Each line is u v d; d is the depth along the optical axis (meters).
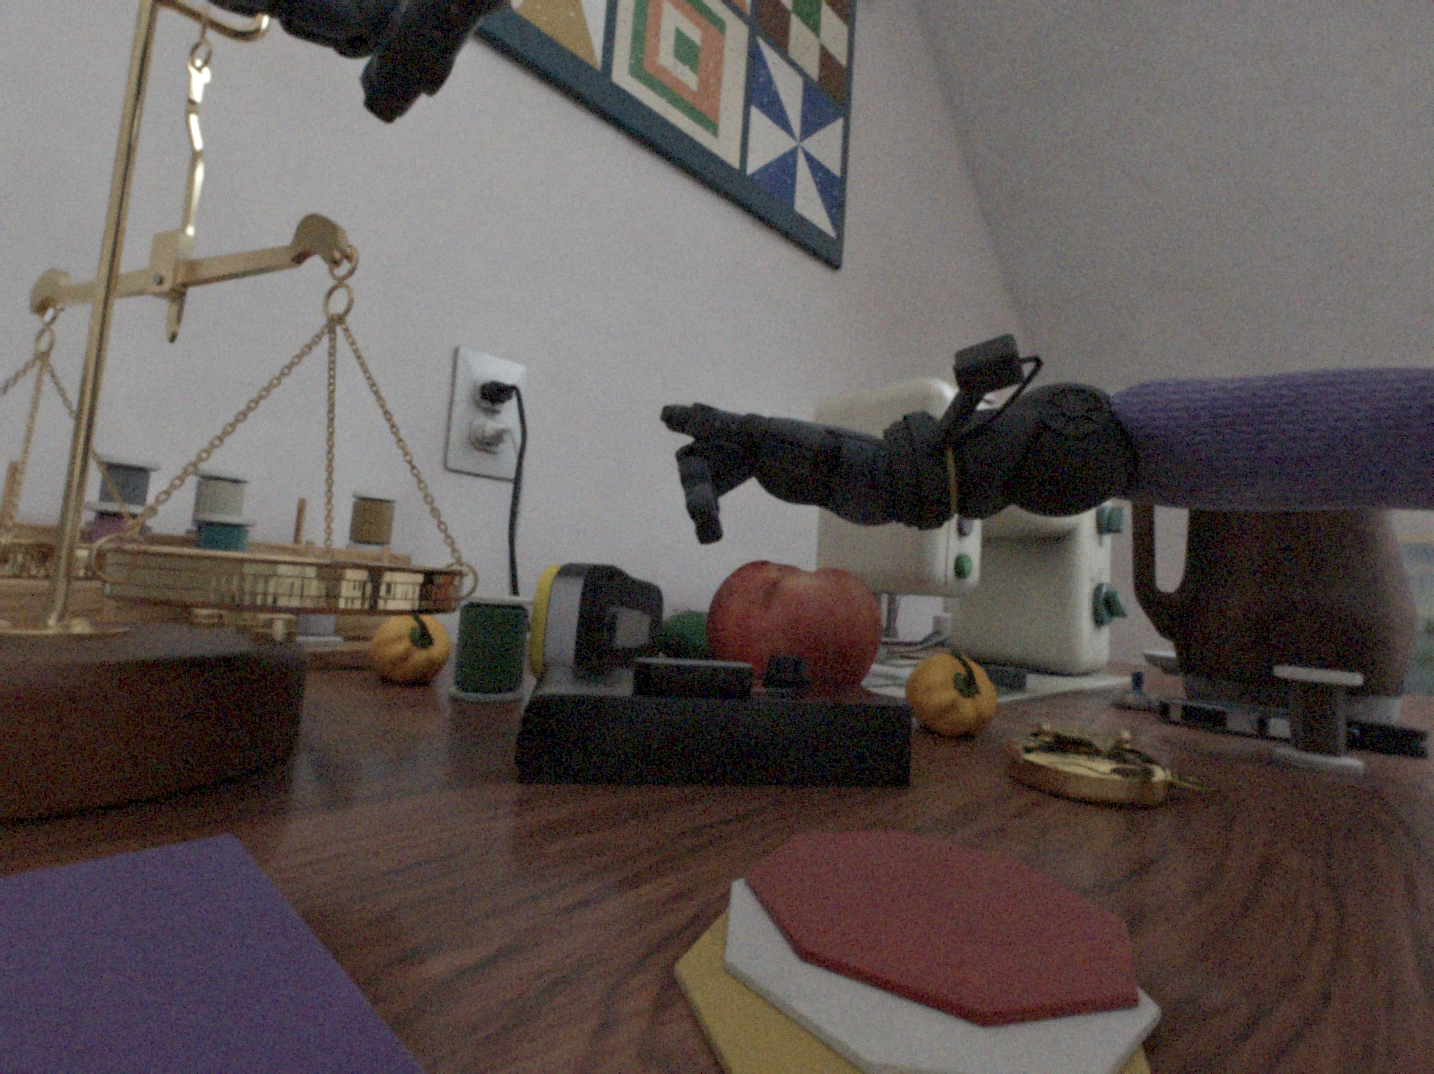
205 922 0.082
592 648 0.338
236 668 0.175
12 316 0.398
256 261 0.191
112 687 0.150
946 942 0.106
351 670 0.374
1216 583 0.449
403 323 0.555
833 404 0.501
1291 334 1.216
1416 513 1.199
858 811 0.187
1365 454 0.282
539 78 0.647
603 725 0.196
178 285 0.206
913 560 0.435
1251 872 0.161
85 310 0.420
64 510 0.191
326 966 0.075
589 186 0.686
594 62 0.675
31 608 0.319
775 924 0.111
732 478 0.384
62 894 0.087
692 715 0.201
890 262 1.095
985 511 0.348
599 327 0.692
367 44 0.217
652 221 0.744
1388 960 0.122
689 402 0.779
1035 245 1.341
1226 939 0.126
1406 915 0.142
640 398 0.729
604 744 0.195
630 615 0.362
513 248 0.626
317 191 0.512
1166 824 0.194
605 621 0.352
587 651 0.333
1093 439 0.310
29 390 0.403
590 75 0.672
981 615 0.673
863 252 1.040
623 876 0.134
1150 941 0.123
